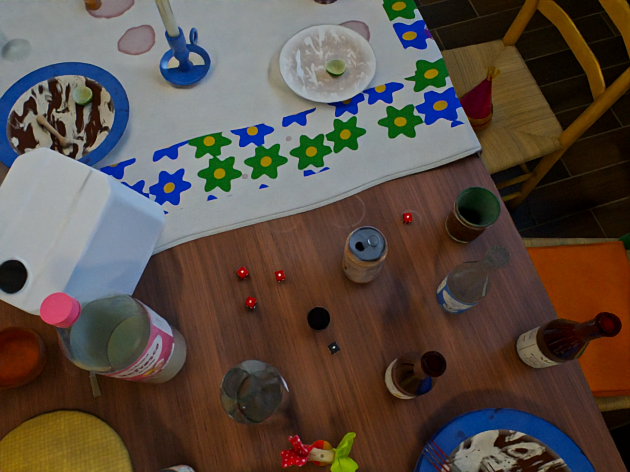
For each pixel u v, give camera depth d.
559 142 1.288
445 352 0.788
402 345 0.793
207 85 0.986
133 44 1.027
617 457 0.729
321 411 0.758
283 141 0.936
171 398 0.767
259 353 0.791
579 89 1.891
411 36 1.002
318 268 0.843
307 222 0.874
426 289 0.827
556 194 1.728
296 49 0.996
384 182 0.902
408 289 0.827
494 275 0.834
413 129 0.934
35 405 0.766
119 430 0.751
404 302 0.819
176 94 0.979
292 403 0.762
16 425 0.756
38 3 1.072
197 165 0.919
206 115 0.960
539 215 1.700
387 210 0.881
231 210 0.883
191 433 0.748
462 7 2.051
